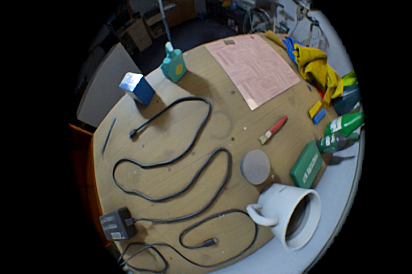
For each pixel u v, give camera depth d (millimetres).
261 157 151
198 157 185
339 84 165
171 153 187
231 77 228
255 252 130
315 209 75
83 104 440
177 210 159
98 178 161
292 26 754
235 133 195
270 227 98
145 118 207
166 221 147
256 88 220
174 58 175
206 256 131
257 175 144
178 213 157
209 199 165
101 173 167
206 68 240
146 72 1422
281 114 205
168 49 155
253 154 152
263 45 275
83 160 317
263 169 146
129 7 773
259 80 227
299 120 201
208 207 161
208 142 191
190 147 185
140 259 109
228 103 211
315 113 208
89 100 526
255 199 163
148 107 215
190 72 238
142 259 110
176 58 179
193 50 265
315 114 207
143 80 171
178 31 1793
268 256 102
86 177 285
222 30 1714
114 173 171
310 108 211
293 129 196
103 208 137
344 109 162
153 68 1434
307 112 208
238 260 126
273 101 213
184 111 208
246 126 198
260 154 152
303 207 101
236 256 127
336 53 379
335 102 199
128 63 997
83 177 277
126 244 117
